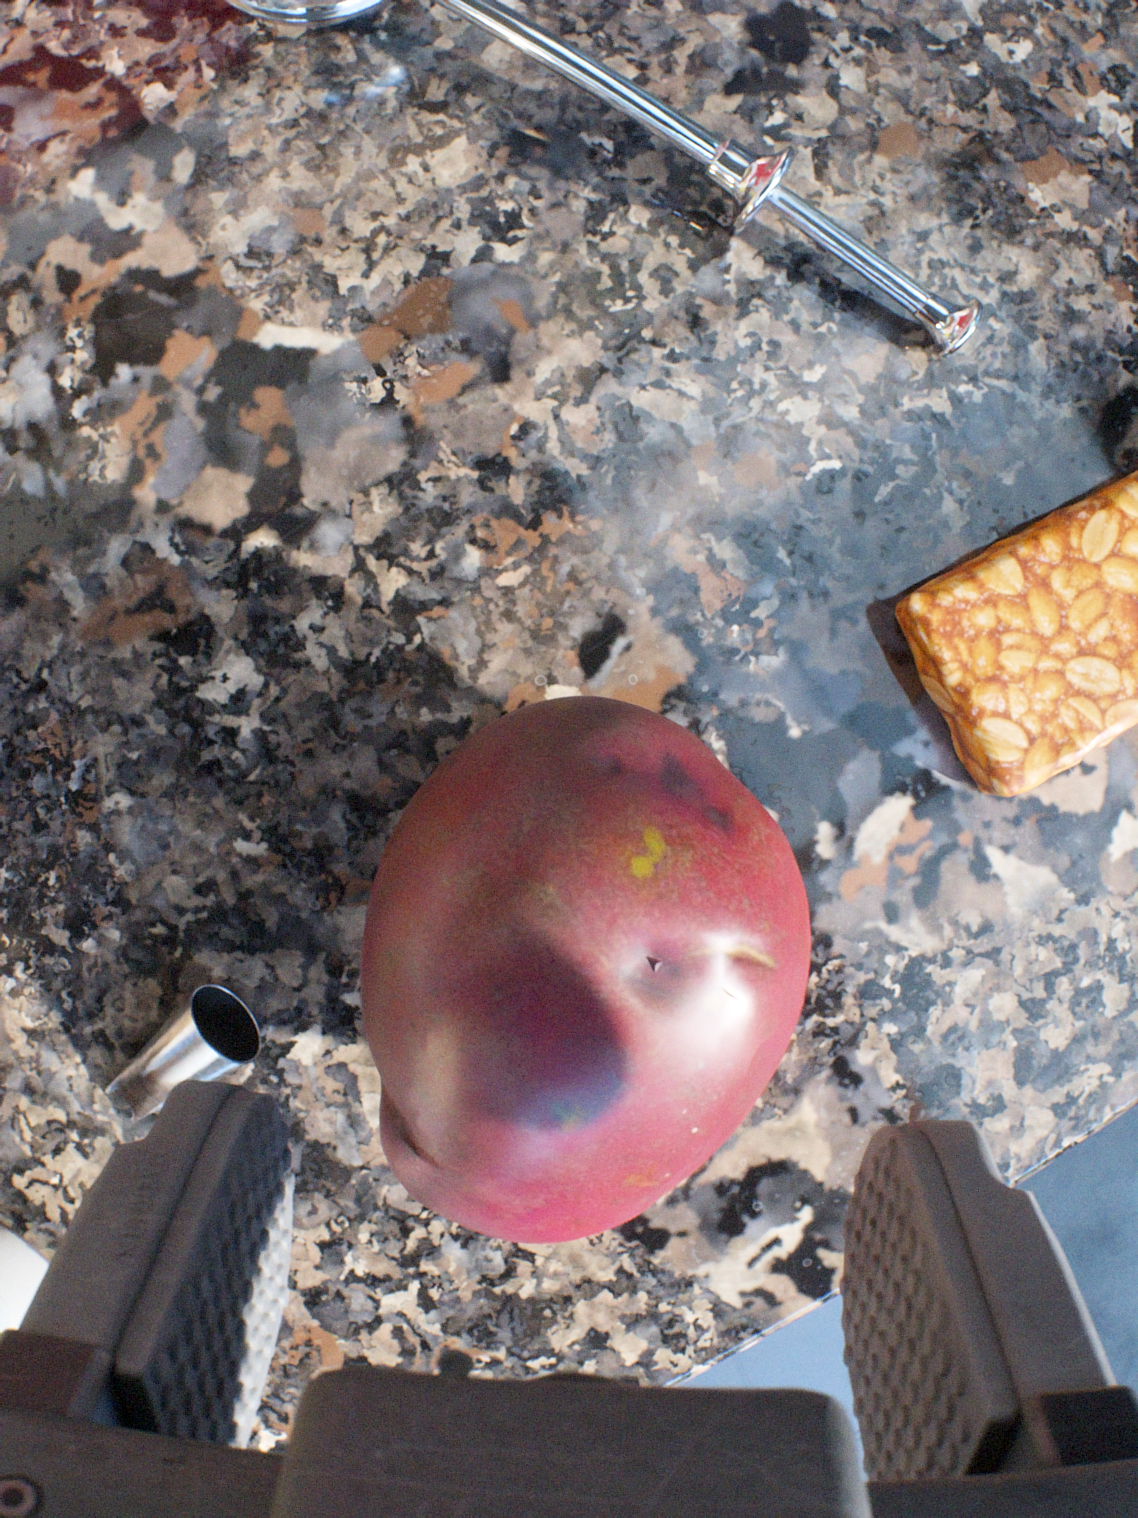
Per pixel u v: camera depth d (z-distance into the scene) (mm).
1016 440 224
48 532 215
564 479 220
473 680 221
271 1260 132
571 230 218
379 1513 52
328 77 213
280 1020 223
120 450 215
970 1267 106
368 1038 175
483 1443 57
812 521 223
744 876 167
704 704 224
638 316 219
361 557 219
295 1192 225
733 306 220
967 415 223
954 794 227
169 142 212
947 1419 97
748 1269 230
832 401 222
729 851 167
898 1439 111
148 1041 215
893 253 221
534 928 154
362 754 221
